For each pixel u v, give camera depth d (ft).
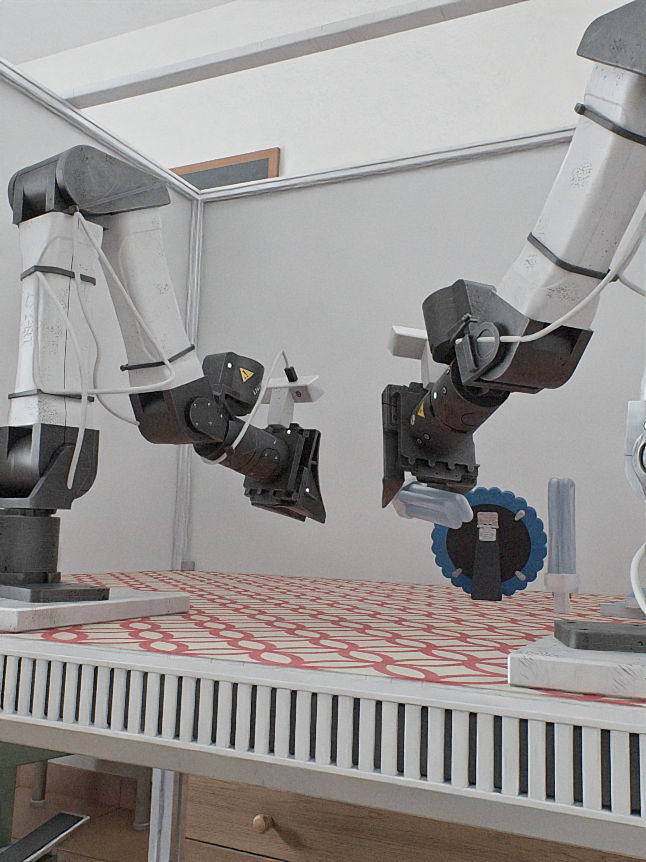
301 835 5.189
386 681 1.549
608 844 1.388
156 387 2.480
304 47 3.933
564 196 2.085
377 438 4.909
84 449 2.552
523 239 4.677
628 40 1.850
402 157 4.989
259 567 5.142
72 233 2.563
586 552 4.331
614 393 4.368
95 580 4.079
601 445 4.364
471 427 2.495
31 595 2.186
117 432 4.898
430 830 4.842
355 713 1.474
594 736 1.294
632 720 1.295
